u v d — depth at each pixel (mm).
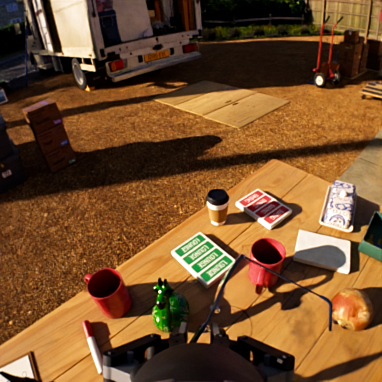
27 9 5363
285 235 745
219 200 725
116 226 1914
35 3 4428
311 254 663
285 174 977
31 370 474
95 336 548
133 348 172
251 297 603
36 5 4416
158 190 2218
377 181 2079
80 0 3286
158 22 4315
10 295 1469
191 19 4585
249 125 3084
